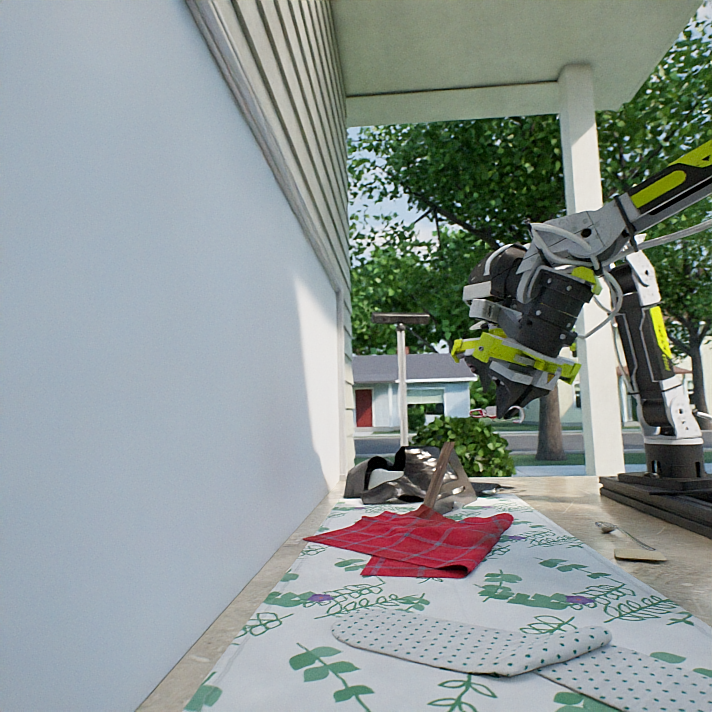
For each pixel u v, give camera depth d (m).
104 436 0.309
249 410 0.610
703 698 0.327
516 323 0.684
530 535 0.772
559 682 0.352
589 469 2.313
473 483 1.244
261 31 0.906
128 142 0.349
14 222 0.241
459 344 0.830
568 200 2.471
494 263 0.785
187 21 0.460
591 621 0.455
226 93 0.564
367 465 1.268
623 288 0.960
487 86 2.604
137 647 0.339
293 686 0.358
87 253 0.298
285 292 0.833
